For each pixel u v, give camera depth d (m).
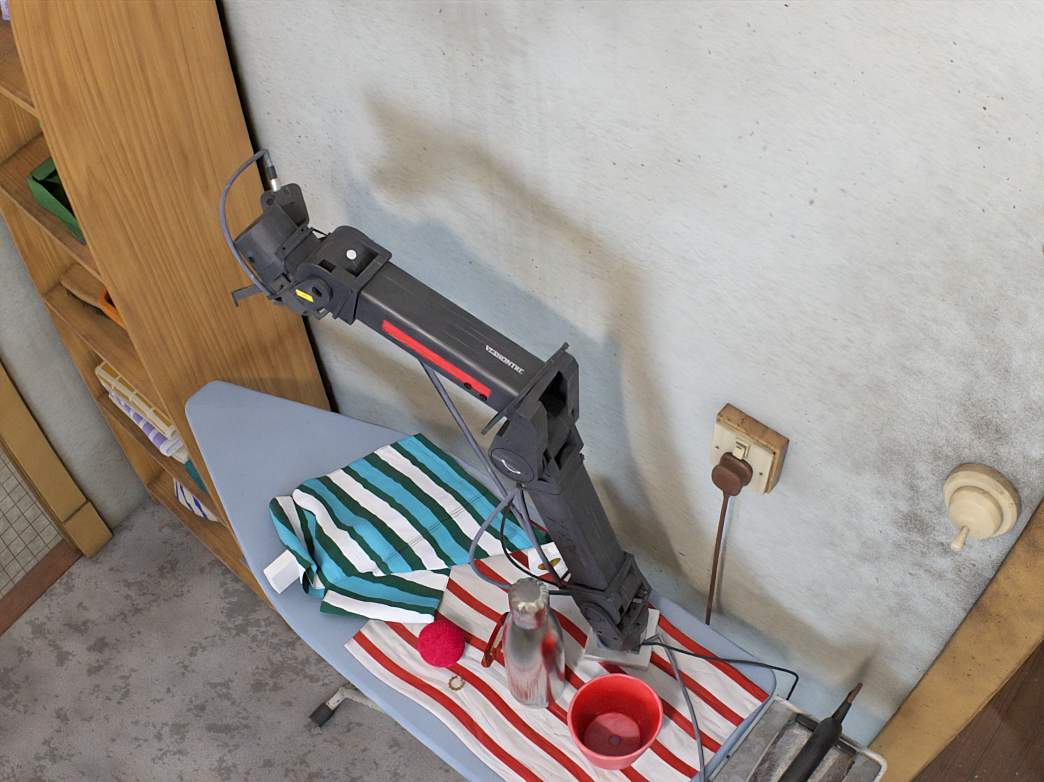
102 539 2.348
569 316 1.189
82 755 2.004
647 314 1.082
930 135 0.682
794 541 1.172
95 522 2.299
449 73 1.030
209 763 2.005
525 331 1.280
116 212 1.268
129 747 2.024
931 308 0.796
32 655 2.167
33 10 0.962
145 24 1.131
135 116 1.206
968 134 0.656
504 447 0.951
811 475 1.066
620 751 1.142
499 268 1.223
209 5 1.199
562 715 1.183
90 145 1.169
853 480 1.020
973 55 0.605
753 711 1.171
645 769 1.133
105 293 1.667
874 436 0.953
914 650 1.140
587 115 0.934
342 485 1.403
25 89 1.123
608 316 1.135
